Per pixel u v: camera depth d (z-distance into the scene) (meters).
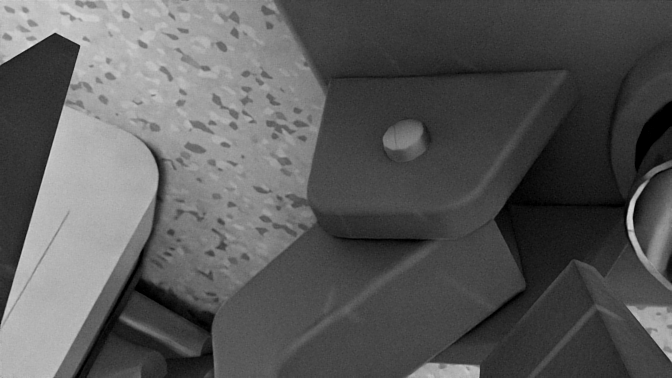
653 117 0.335
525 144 0.328
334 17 0.346
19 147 0.092
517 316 0.346
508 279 0.343
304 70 0.381
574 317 0.112
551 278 0.349
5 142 0.092
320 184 0.338
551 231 0.357
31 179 0.090
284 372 0.327
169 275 0.455
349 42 0.349
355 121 0.346
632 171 0.335
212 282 0.451
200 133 0.409
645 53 0.324
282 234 0.426
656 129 0.325
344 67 0.355
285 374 0.327
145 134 0.417
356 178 0.335
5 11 0.402
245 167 0.412
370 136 0.342
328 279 0.335
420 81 0.347
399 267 0.331
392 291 0.332
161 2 0.381
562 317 0.113
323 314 0.329
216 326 0.338
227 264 0.443
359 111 0.348
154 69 0.398
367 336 0.334
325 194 0.335
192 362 0.439
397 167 0.333
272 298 0.337
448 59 0.343
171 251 0.447
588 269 0.114
